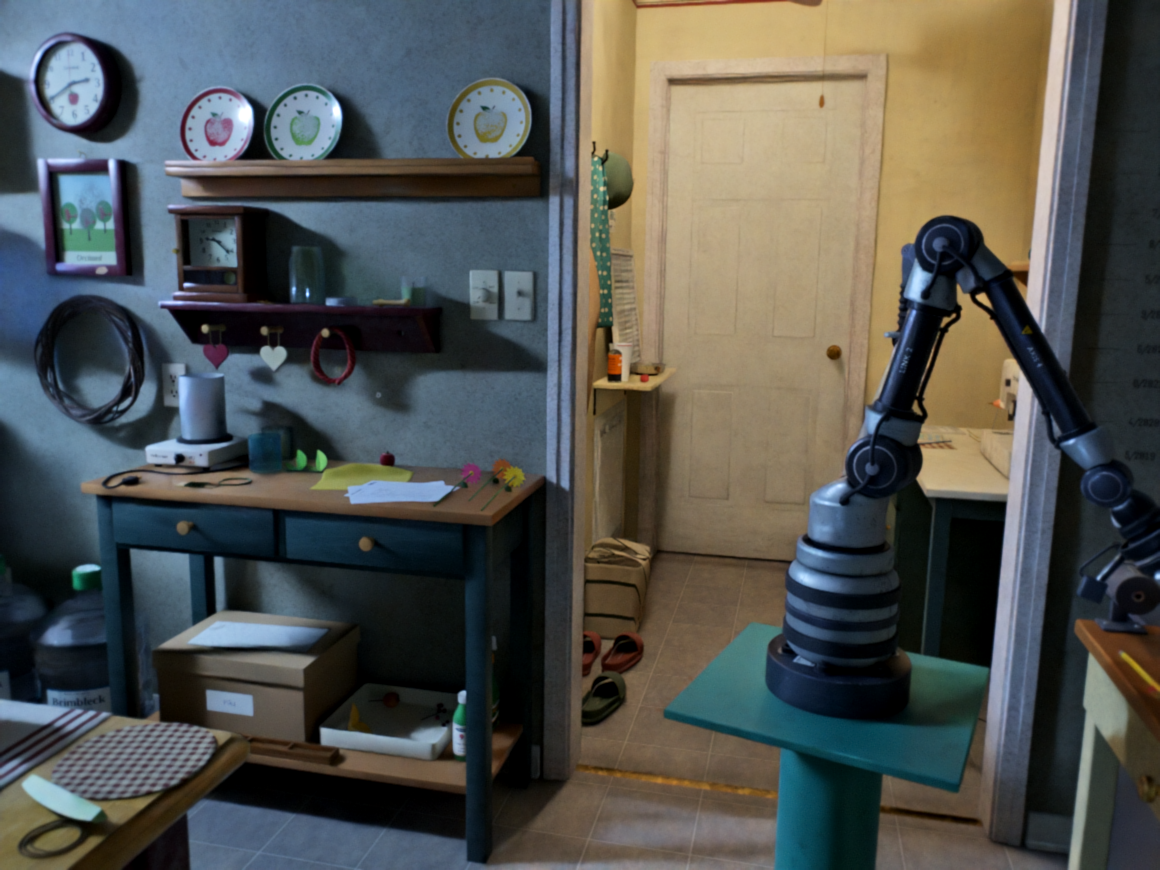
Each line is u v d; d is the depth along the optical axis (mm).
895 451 1068
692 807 2237
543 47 2081
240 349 2371
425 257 2221
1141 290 1888
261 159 2276
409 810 2205
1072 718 2051
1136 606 1327
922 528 3040
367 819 2166
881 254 3776
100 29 2319
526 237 2158
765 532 4149
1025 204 3628
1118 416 1935
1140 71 1828
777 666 1147
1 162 2443
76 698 2248
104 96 2299
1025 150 3598
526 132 2082
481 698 1947
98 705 2268
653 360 4042
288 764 2094
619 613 3234
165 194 2350
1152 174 1851
